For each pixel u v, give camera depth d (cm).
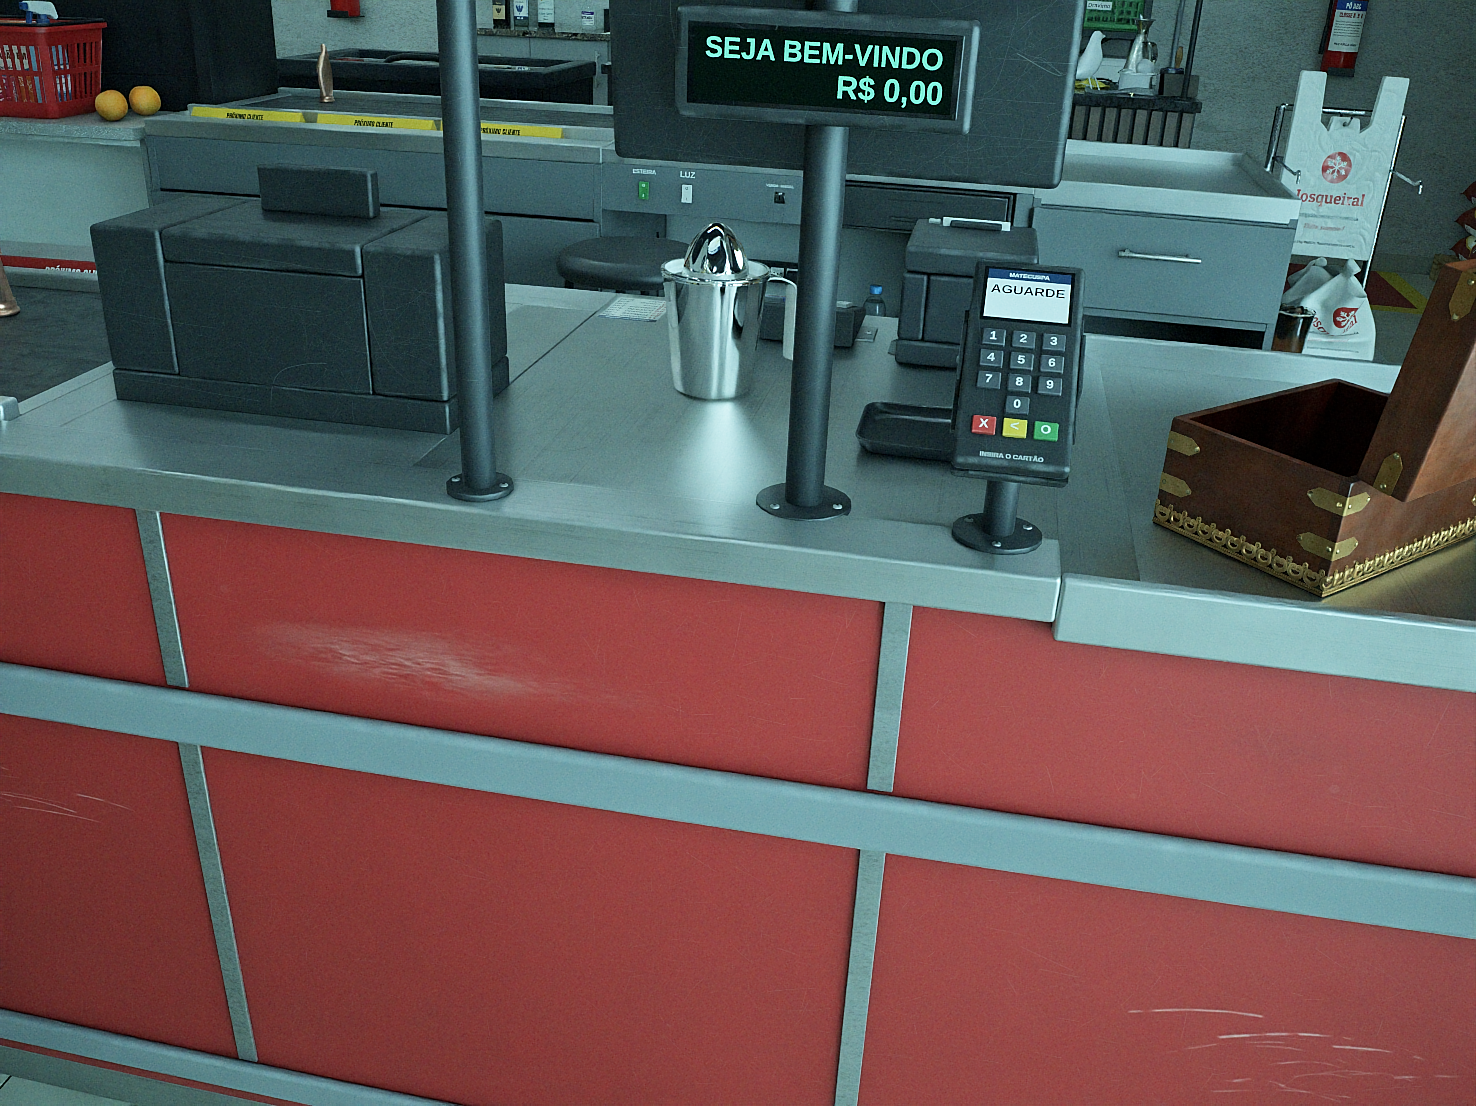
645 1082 130.1
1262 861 103.3
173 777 124.8
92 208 349.8
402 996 131.6
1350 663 94.2
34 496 113.6
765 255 350.1
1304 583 103.2
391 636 112.5
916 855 109.5
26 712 122.5
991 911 112.7
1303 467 101.0
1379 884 102.0
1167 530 113.3
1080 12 89.2
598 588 106.4
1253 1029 112.7
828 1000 120.7
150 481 107.8
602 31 633.6
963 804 108.5
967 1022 118.6
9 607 119.7
